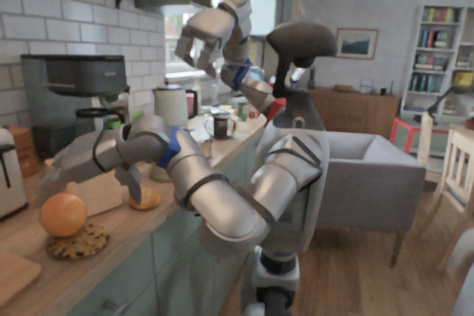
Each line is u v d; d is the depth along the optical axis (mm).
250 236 332
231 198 349
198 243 947
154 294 712
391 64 4211
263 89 722
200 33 519
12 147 546
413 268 1802
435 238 2125
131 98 1414
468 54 3622
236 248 329
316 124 540
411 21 3948
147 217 623
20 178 601
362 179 1596
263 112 771
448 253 1716
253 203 361
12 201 585
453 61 3664
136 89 1439
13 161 578
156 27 1513
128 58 1346
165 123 408
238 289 1609
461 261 1867
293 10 3403
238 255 342
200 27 517
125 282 586
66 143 905
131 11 1313
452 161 1822
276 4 2583
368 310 1484
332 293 1597
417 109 4032
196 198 341
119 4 1227
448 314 1450
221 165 995
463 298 1218
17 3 827
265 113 773
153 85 1571
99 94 792
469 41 3749
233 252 334
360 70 4386
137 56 1405
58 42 987
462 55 3652
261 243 633
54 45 973
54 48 975
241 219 332
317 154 475
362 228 1710
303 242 603
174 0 1251
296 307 1499
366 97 4109
